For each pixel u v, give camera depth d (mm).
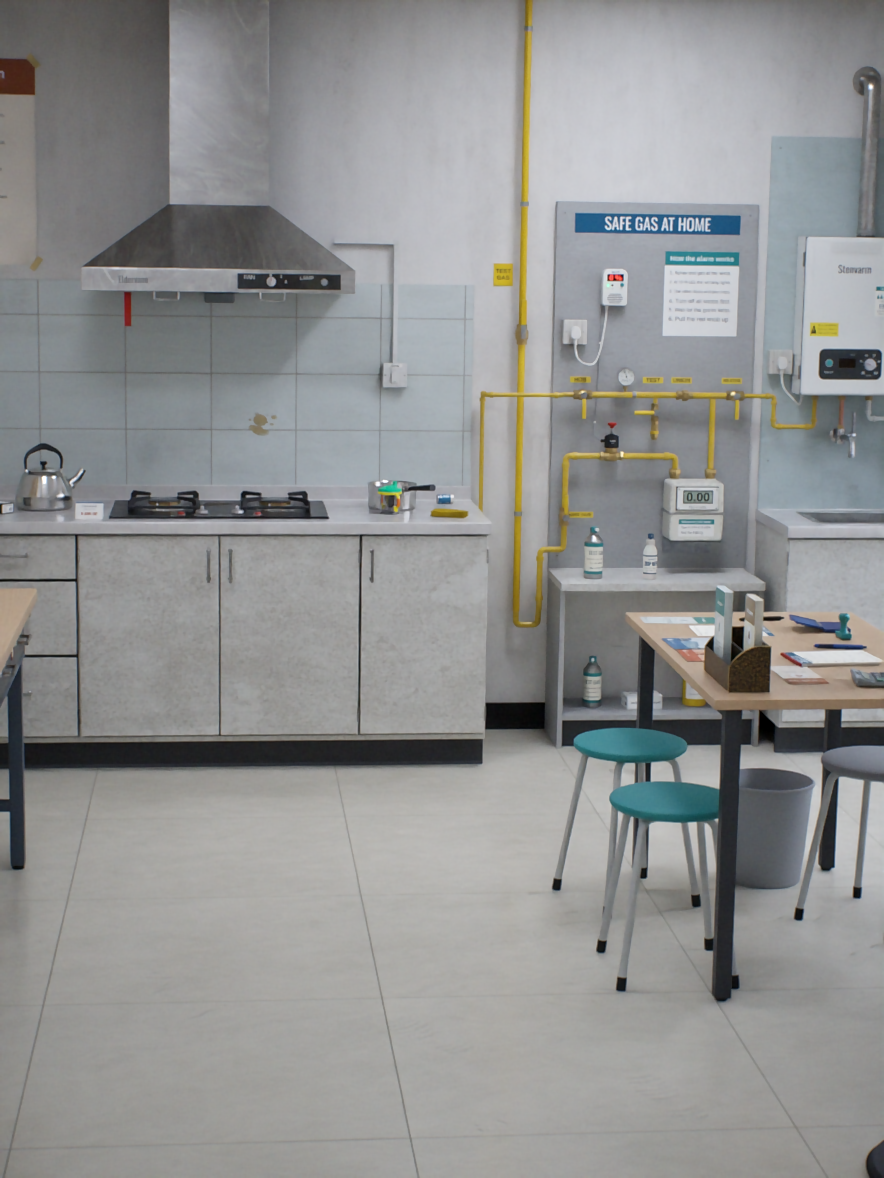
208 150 7172
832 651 5539
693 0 7548
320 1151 4280
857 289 7613
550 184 7602
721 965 5128
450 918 5733
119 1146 4288
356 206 7546
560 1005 5104
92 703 7150
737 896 5961
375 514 7329
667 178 7641
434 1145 4316
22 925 5621
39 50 7353
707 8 7557
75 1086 4582
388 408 7666
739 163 7658
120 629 7119
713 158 7646
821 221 7701
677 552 7843
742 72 7606
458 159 7556
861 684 5147
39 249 7461
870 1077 4699
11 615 5630
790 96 7637
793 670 5325
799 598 7472
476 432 7720
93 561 7073
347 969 5328
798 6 7588
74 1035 4868
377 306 7603
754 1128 4423
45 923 5640
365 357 7628
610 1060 4772
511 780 7172
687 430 7776
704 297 7703
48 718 7143
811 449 7835
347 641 7203
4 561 7044
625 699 7740
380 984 5226
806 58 7621
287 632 7177
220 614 7146
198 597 7128
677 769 5822
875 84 7556
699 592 7900
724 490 7827
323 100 7476
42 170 7419
